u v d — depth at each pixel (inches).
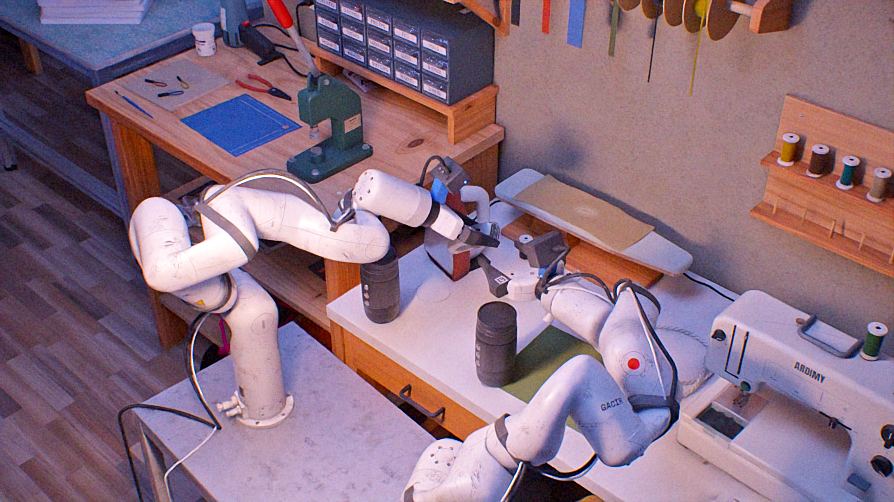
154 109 102.73
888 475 64.15
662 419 60.76
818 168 76.29
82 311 132.60
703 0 72.73
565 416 58.72
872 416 63.07
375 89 105.96
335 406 85.33
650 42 84.05
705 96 82.68
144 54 126.51
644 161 90.11
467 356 82.57
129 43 126.04
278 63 110.67
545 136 97.15
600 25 86.82
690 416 72.72
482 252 93.57
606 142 92.19
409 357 82.49
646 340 62.39
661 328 84.97
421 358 82.40
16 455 113.19
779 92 77.90
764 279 86.75
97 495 108.73
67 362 125.00
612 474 72.83
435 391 82.63
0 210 150.80
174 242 67.28
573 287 71.73
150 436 84.49
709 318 86.21
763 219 81.07
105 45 125.61
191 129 99.59
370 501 77.44
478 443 61.60
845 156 74.91
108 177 157.80
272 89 105.11
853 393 63.36
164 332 125.13
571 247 92.73
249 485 78.69
